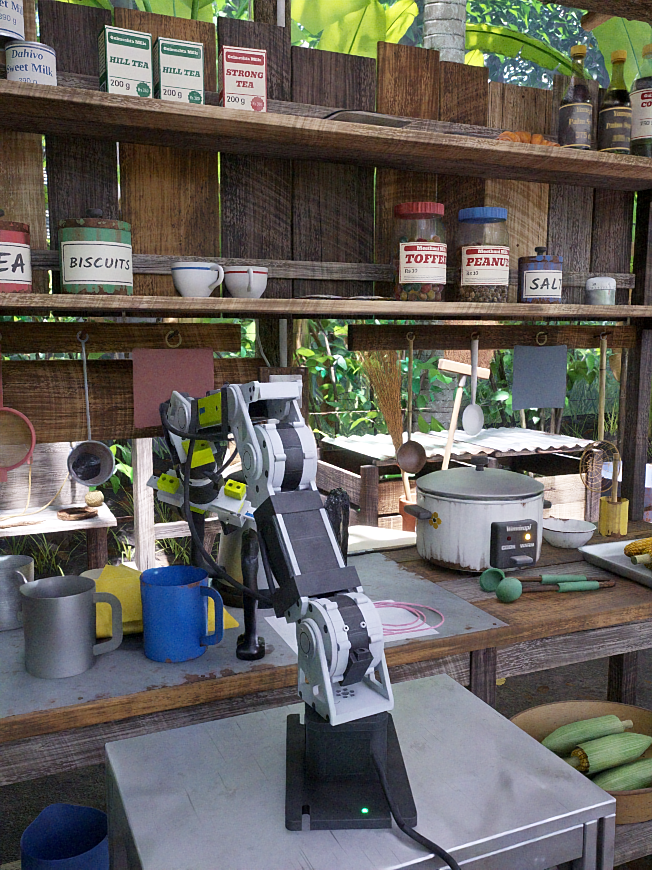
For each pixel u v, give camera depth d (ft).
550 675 9.592
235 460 11.304
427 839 2.369
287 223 5.093
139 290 4.767
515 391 5.755
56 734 3.331
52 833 4.079
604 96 5.984
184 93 4.320
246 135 4.433
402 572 5.066
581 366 18.125
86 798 7.067
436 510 4.982
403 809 2.508
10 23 3.899
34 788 7.224
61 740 3.343
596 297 5.554
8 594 4.058
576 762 5.348
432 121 5.380
